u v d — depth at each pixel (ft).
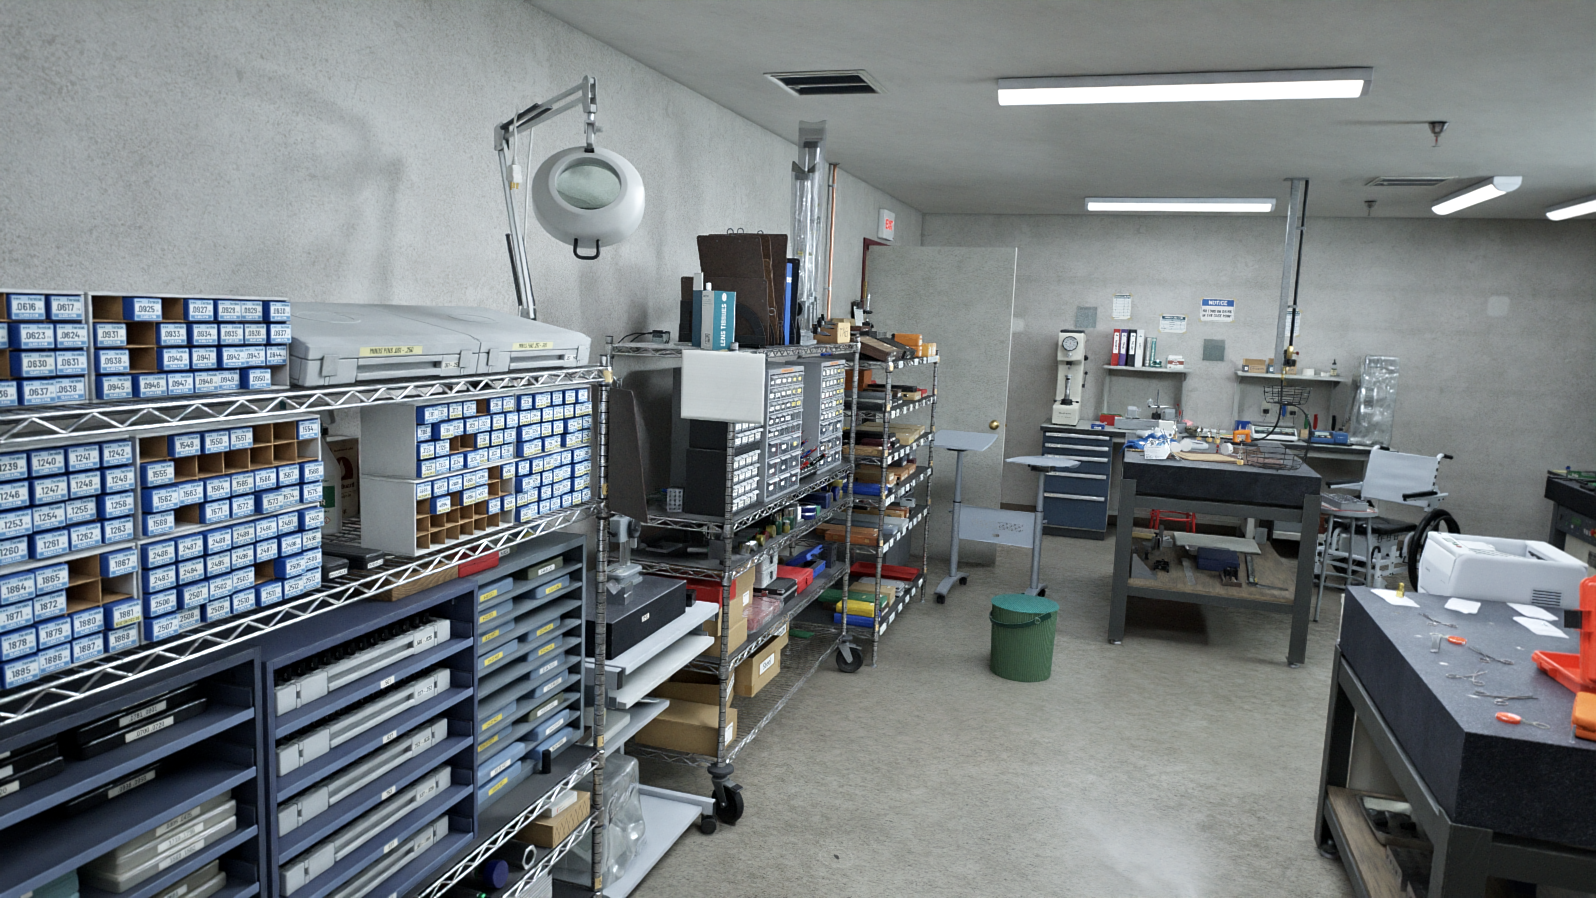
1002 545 24.784
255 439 4.934
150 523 4.283
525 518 6.933
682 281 11.524
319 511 5.131
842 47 11.100
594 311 11.602
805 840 10.587
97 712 4.125
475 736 6.638
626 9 10.000
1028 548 24.572
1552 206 21.600
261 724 4.937
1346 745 10.664
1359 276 25.349
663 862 10.059
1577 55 10.256
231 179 6.852
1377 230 25.120
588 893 8.268
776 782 11.861
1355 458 23.751
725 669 10.728
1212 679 15.935
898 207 25.672
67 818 4.394
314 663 5.552
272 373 5.049
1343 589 20.641
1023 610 15.381
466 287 9.349
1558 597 9.923
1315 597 21.113
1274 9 9.180
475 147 9.315
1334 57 10.698
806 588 13.855
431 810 6.314
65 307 3.948
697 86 13.359
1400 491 21.937
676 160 13.324
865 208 22.616
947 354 22.507
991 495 22.499
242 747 4.931
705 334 10.573
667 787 11.629
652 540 11.890
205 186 6.666
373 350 5.425
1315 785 12.356
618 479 8.119
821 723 13.615
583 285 11.326
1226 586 17.263
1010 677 15.530
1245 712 14.618
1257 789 12.185
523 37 9.890
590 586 9.594
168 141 6.390
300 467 5.057
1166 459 17.554
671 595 9.629
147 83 6.226
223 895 4.894
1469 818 6.762
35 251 5.671
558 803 7.753
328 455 6.335
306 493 5.087
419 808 6.333
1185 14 9.433
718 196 14.734
